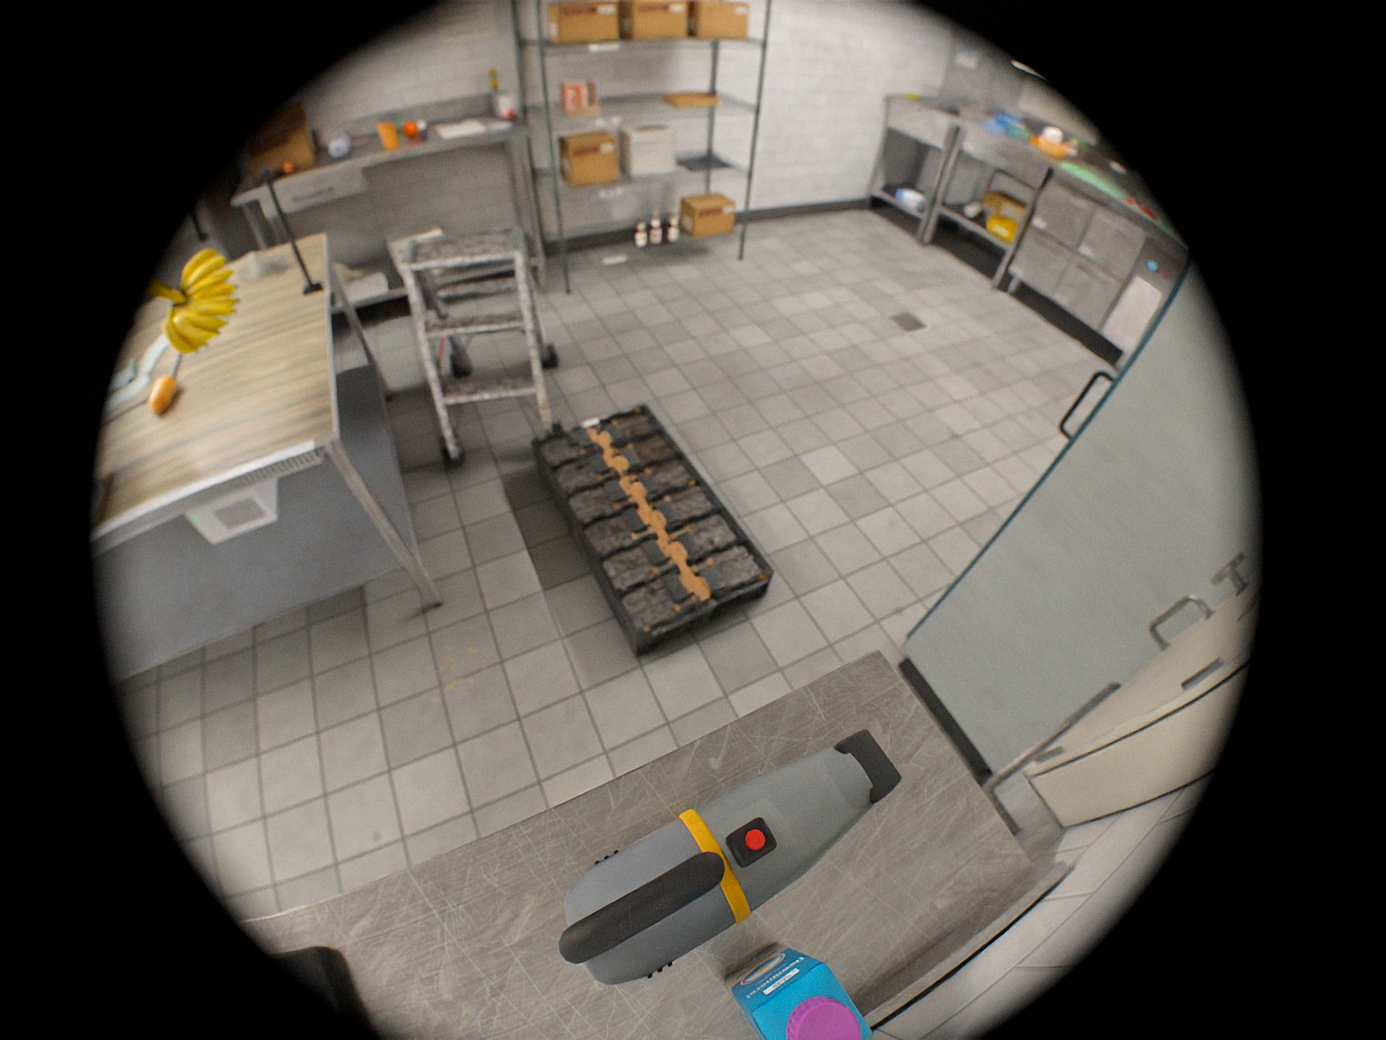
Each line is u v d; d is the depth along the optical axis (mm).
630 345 2678
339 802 1325
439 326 1815
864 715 563
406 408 2333
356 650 1606
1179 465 704
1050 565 997
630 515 1792
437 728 1472
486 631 1668
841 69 3072
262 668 1547
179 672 1510
